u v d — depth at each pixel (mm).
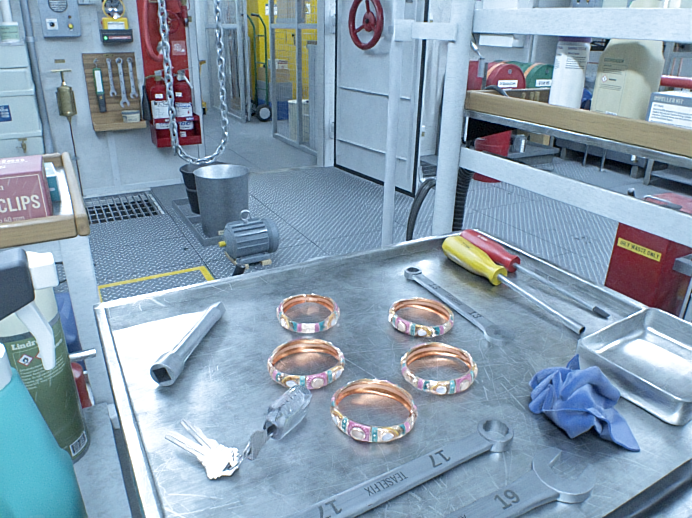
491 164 971
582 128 795
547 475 345
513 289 600
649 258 1830
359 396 432
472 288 618
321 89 3862
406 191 3364
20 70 2533
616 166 4357
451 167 1028
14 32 2485
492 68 3917
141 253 2484
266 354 485
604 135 764
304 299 571
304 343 488
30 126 2642
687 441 386
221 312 537
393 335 520
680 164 674
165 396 426
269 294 594
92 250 2504
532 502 326
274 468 359
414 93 3109
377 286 618
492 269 619
